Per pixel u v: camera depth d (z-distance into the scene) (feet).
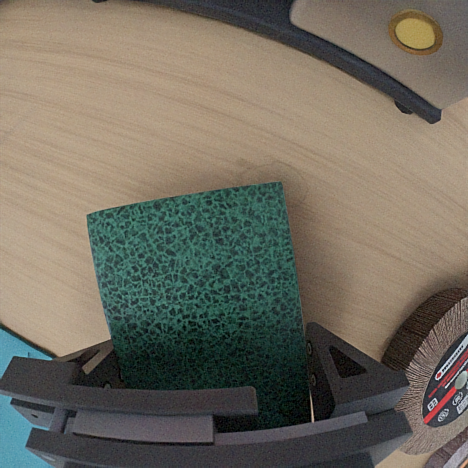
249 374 0.344
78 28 0.466
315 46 0.440
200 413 0.209
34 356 0.455
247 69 0.500
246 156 0.500
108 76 0.476
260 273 0.344
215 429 0.218
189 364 0.336
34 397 0.206
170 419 0.207
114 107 0.478
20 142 0.460
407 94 0.450
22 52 0.454
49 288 0.468
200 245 0.337
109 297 0.329
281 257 0.347
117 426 0.198
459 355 0.449
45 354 0.455
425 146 0.536
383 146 0.525
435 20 0.247
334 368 0.319
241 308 0.342
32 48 0.456
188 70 0.490
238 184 0.498
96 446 0.172
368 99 0.523
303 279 0.509
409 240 0.530
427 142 0.537
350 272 0.517
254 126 0.501
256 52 0.501
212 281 0.338
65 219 0.471
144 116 0.483
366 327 0.521
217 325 0.340
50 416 0.226
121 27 0.476
